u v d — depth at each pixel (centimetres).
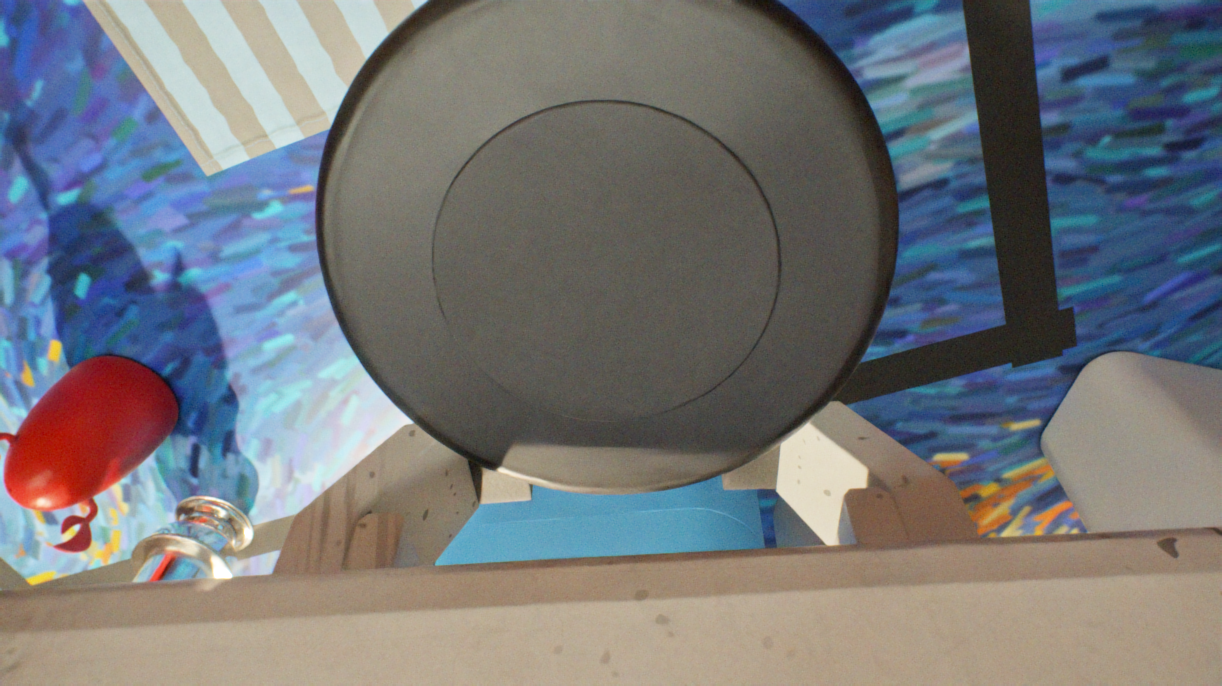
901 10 38.1
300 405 53.3
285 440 55.1
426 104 7.5
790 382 9.0
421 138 7.7
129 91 42.3
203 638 7.4
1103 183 42.2
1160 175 41.8
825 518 11.1
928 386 49.7
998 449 52.1
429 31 7.2
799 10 38.3
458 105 7.5
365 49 40.3
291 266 47.5
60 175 45.2
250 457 56.1
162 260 47.8
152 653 7.3
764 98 7.4
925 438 52.0
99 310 50.0
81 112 43.1
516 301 8.5
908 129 41.1
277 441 55.2
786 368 8.9
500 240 8.1
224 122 42.8
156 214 46.1
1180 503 38.3
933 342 48.0
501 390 9.1
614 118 7.5
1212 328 46.5
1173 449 40.1
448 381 9.1
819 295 8.5
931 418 51.1
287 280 48.1
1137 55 38.7
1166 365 46.4
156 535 54.3
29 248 47.8
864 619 7.2
